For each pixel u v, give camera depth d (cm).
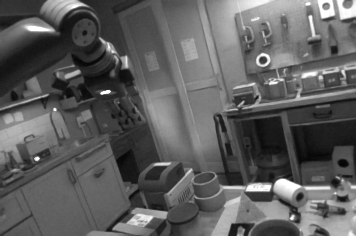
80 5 35.2
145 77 317.6
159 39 292.7
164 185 87.3
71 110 289.3
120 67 46.1
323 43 213.8
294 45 224.5
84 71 42.8
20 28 32.4
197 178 93.1
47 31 33.5
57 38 34.2
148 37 298.4
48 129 263.7
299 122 185.0
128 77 47.7
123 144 290.9
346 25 202.0
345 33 204.1
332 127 232.8
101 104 300.5
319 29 212.0
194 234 73.2
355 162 200.5
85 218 222.6
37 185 192.3
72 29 35.0
